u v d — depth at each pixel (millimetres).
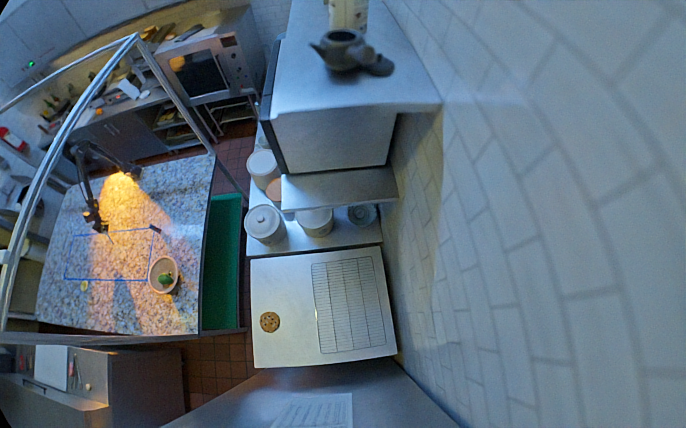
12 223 1258
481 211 348
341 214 1294
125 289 1149
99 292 1117
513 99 239
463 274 422
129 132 1974
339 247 1231
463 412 409
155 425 1008
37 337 297
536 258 235
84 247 1237
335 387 774
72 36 982
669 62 70
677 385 67
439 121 450
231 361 1673
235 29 1445
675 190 85
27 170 1458
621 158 125
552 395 189
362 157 805
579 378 158
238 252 1886
